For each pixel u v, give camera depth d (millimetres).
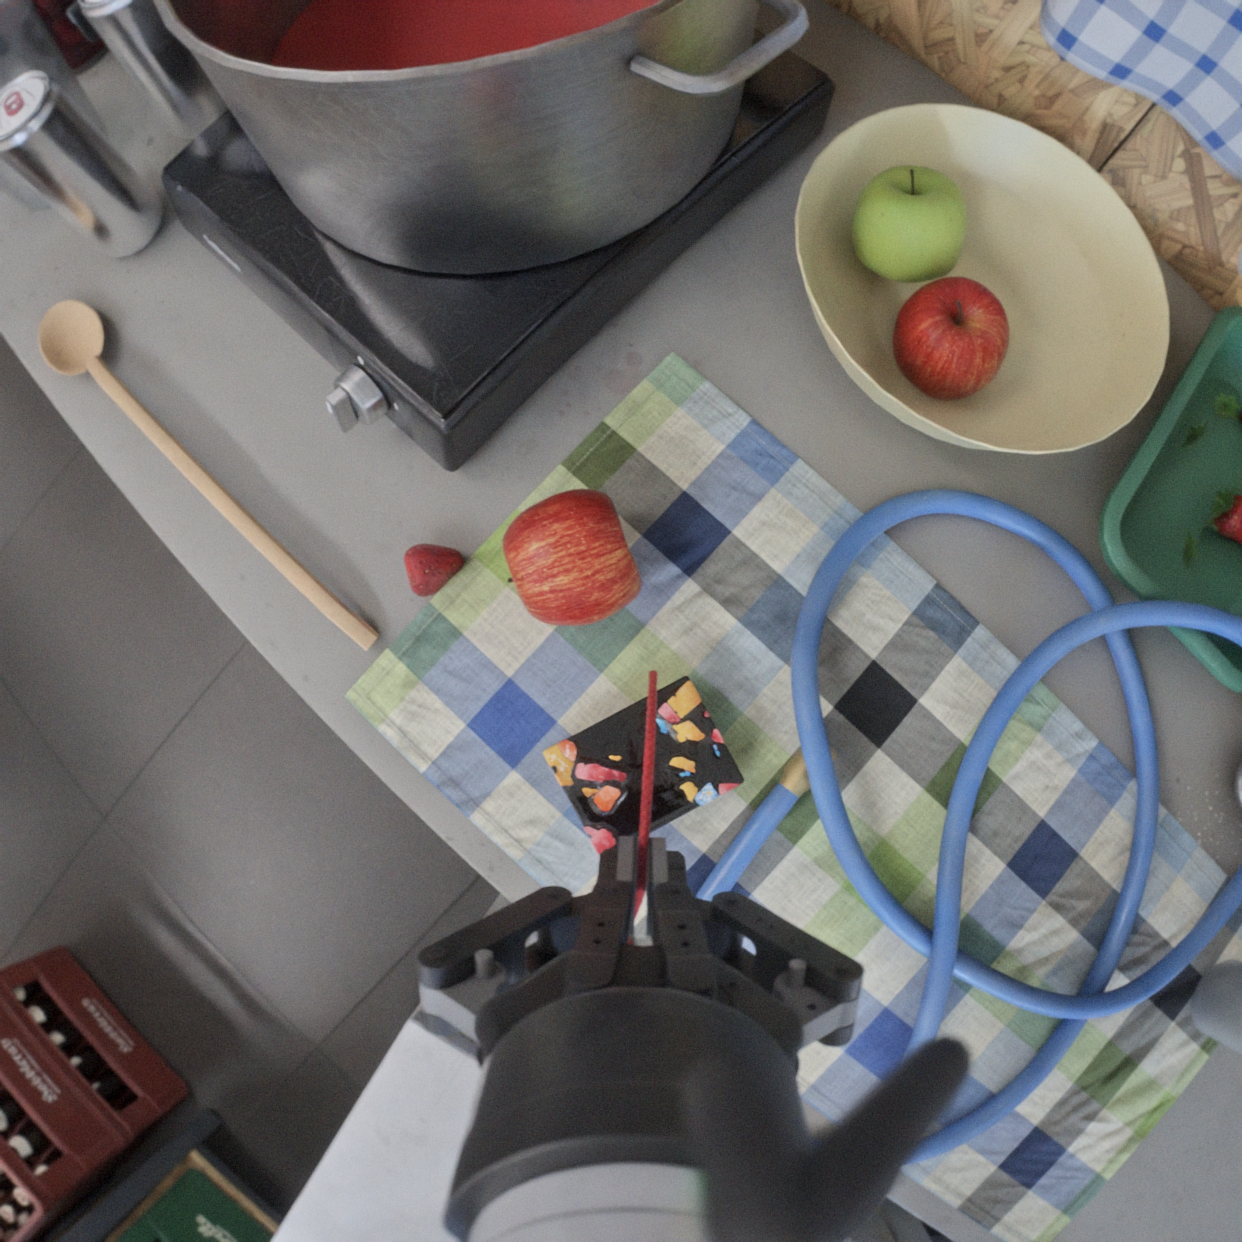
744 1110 51
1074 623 394
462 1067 385
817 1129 387
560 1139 111
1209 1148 383
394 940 1250
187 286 446
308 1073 1211
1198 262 443
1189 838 410
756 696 417
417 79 230
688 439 435
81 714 1286
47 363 426
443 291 378
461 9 373
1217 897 405
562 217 339
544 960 228
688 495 431
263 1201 1086
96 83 472
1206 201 400
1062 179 404
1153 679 424
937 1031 373
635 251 389
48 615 1309
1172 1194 379
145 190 422
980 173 427
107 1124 962
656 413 437
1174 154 392
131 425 433
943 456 438
